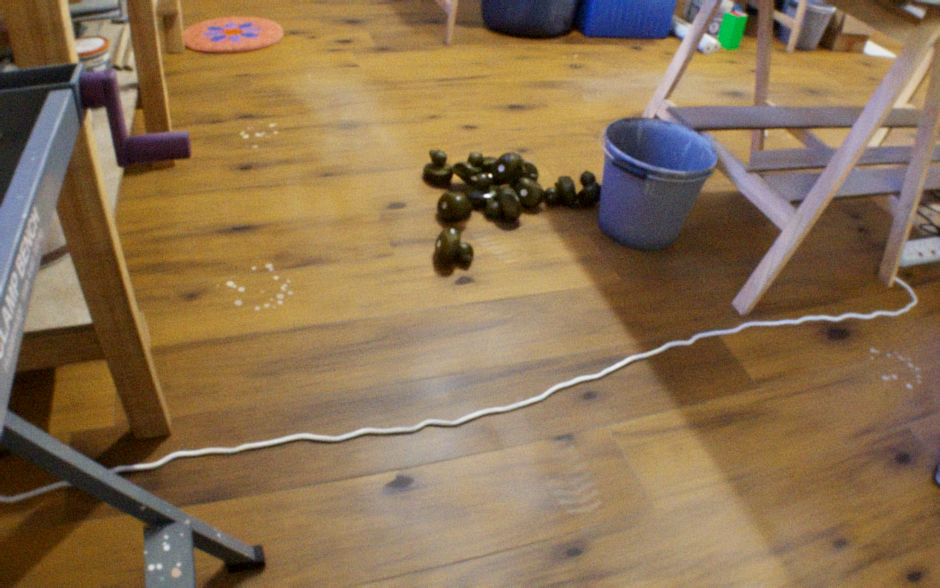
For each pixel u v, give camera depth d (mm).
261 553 939
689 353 1388
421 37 2670
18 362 951
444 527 1029
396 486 1079
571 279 1541
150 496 796
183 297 1366
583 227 1710
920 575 1005
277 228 1581
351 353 1296
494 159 1785
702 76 2684
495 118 2144
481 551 1003
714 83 2639
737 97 2553
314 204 1672
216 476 1052
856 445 1226
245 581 921
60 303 976
